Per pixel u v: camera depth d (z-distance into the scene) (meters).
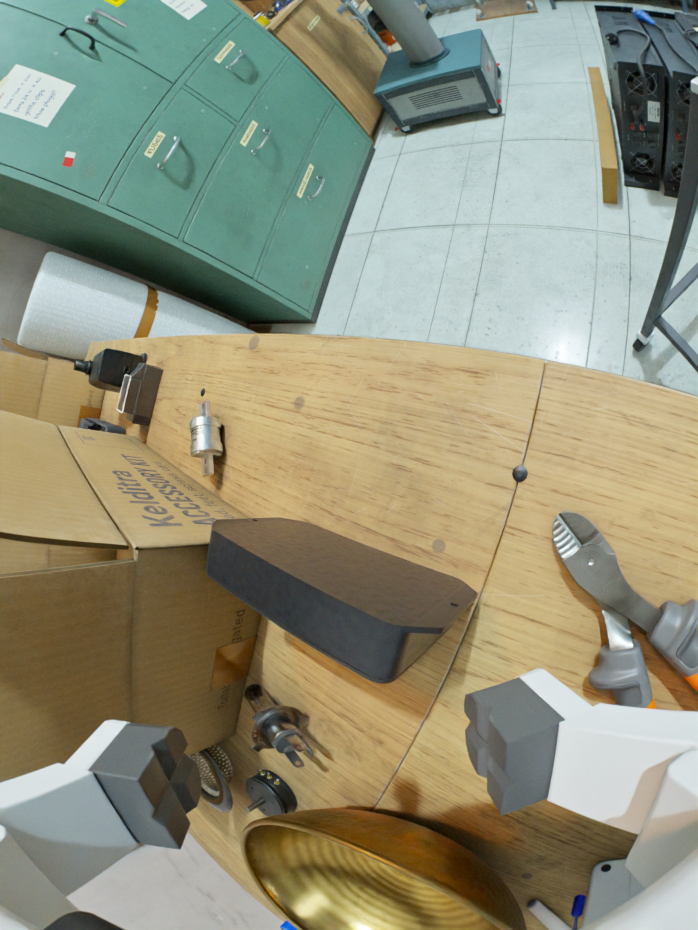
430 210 1.161
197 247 0.898
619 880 0.068
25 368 0.401
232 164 0.862
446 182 1.127
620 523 0.137
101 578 0.143
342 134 1.146
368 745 0.197
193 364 0.349
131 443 0.374
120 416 0.470
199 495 0.281
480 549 0.175
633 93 0.405
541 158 0.905
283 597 0.141
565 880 0.099
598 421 0.147
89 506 0.177
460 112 1.022
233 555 0.161
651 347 0.739
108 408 0.513
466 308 1.066
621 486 0.138
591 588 0.132
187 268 1.012
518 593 0.161
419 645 0.130
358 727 0.203
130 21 0.331
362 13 0.866
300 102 0.925
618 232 0.775
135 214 0.705
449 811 0.158
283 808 0.213
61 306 0.721
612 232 0.786
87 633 0.138
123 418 0.460
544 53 0.824
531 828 0.126
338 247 1.386
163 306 1.005
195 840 0.343
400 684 0.191
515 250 0.975
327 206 1.242
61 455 0.237
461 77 0.824
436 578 0.173
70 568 0.128
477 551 0.176
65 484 0.188
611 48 0.330
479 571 0.174
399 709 0.189
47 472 0.189
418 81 0.896
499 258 1.006
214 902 0.232
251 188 0.955
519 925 0.060
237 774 0.272
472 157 1.065
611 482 0.141
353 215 1.377
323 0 0.693
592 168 0.799
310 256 1.267
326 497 0.233
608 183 0.699
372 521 0.213
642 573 0.128
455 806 0.156
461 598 0.149
